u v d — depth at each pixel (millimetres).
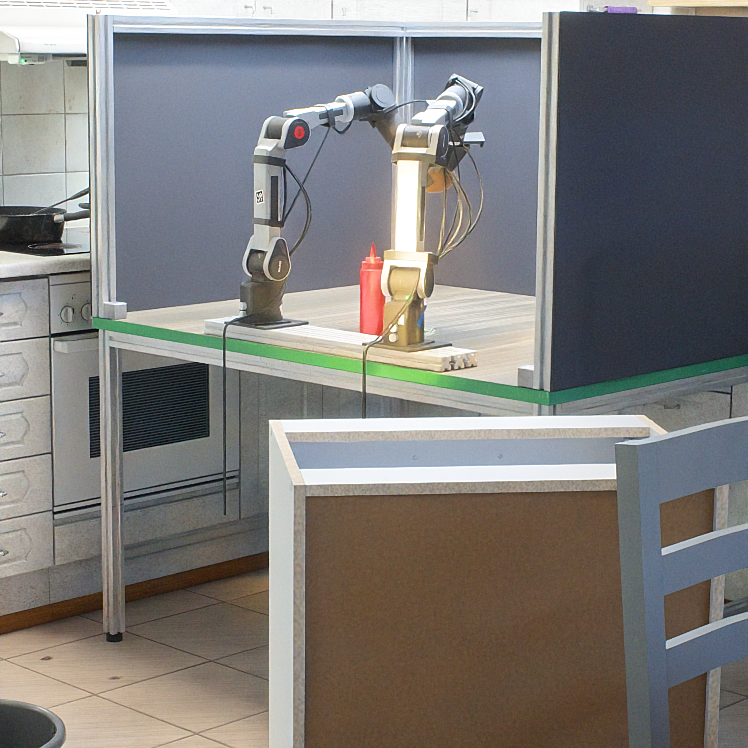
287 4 5300
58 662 4401
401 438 2942
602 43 3505
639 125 3618
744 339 3974
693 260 3804
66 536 4635
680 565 2274
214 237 4684
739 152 3875
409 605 2631
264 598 4929
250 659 4438
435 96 5026
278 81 4773
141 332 4323
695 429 2303
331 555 2605
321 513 2594
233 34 4647
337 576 2611
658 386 3798
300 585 2594
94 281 4419
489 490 2604
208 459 4933
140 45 4445
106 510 4512
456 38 4954
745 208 3916
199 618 4751
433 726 2665
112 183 4385
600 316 3604
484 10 5387
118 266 4479
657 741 2239
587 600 2662
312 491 2574
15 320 4449
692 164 3760
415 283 3781
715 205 3836
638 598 2223
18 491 4516
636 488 2207
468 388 3666
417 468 2676
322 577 2609
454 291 4961
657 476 2225
